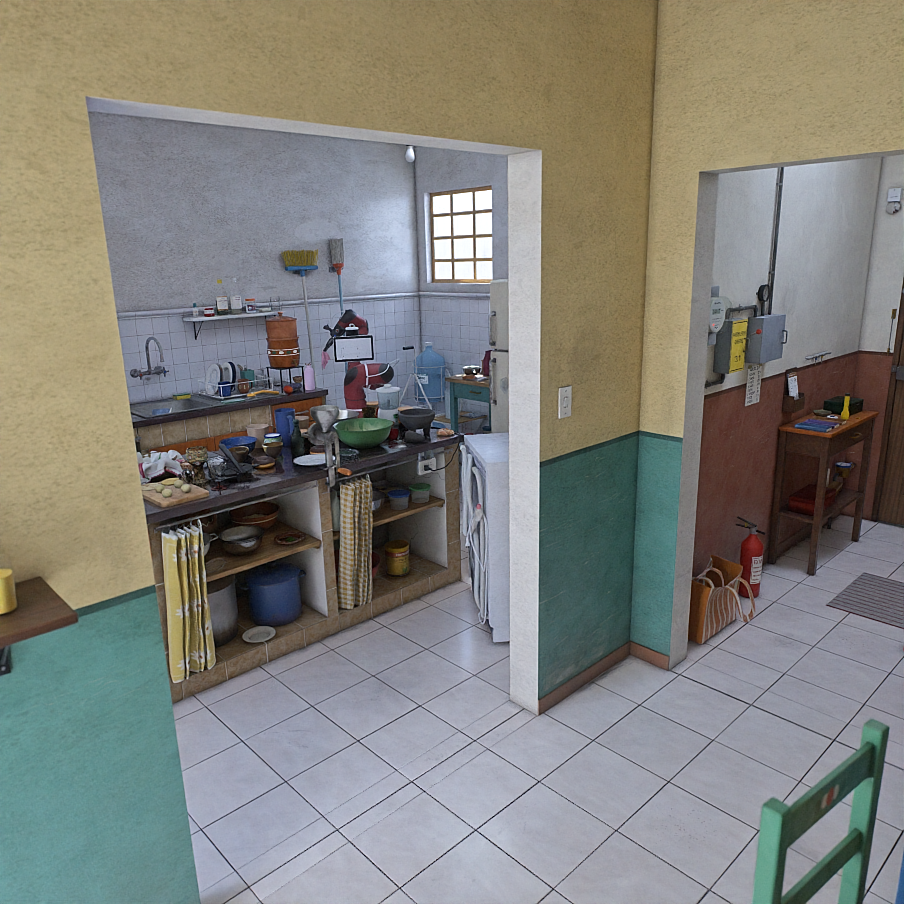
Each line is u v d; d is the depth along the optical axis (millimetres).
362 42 1837
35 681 1564
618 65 2544
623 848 2244
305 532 3533
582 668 3073
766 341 3561
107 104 1517
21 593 1450
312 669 3273
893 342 4551
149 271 4814
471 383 5392
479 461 3421
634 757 2646
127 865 1788
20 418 1456
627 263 2786
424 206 6164
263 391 4962
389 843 2288
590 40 2421
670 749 2684
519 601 2848
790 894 1241
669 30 2626
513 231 2504
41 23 1365
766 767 2577
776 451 4078
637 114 2667
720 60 2517
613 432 2922
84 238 1479
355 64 1834
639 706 2943
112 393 1569
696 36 2560
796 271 3845
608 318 2764
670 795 2457
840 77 2265
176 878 1890
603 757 2651
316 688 3127
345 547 3483
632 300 2852
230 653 3233
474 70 2103
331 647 3455
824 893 2069
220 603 3242
